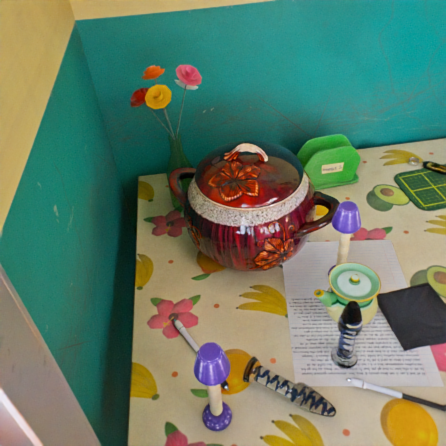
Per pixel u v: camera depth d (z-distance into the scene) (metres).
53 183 0.650
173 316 0.810
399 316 0.773
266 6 0.916
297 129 1.106
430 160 1.082
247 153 0.816
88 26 0.911
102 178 0.959
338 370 0.716
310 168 0.994
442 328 0.754
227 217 0.766
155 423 0.677
